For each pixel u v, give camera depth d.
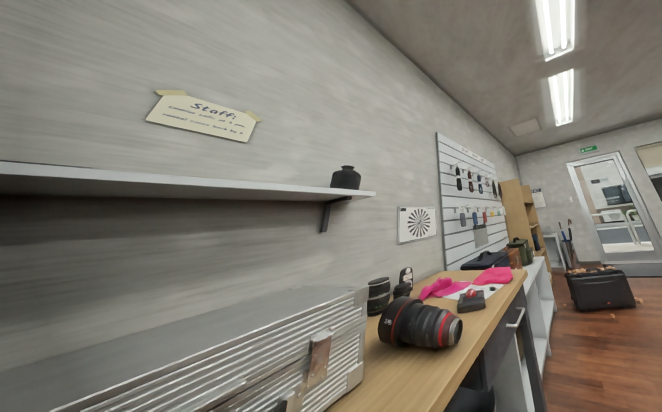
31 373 0.217
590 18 1.335
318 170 0.681
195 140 0.463
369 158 0.883
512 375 0.828
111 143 0.373
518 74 1.775
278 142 0.603
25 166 0.247
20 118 0.314
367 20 1.154
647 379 1.004
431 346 0.385
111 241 0.347
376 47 1.155
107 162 0.364
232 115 0.527
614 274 1.776
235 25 0.593
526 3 1.184
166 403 0.189
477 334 0.431
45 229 0.307
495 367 0.460
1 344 0.266
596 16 1.327
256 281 0.483
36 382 0.196
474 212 1.475
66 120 0.343
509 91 2.000
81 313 0.312
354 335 0.345
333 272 0.632
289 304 0.341
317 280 0.589
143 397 0.181
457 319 0.412
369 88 1.009
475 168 1.929
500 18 1.252
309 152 0.672
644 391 0.944
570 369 1.131
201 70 0.504
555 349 1.309
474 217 1.450
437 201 1.247
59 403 0.159
